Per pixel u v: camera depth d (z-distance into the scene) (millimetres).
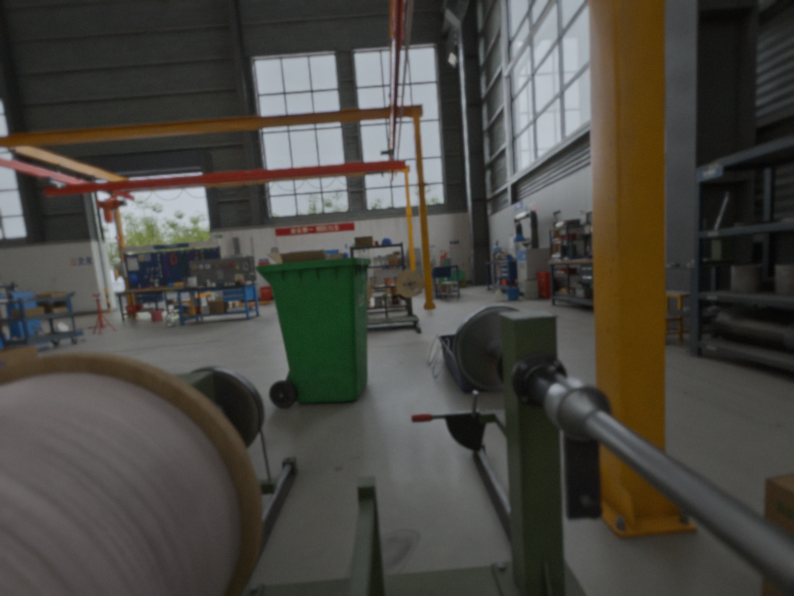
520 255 7943
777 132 3351
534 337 708
